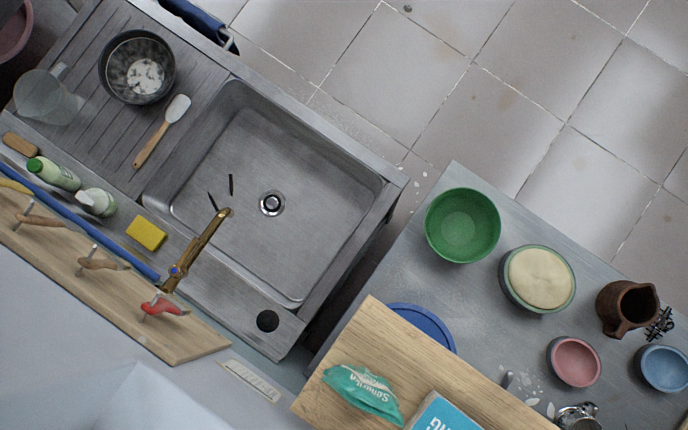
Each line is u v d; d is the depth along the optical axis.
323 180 2.306
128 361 0.995
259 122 2.329
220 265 2.036
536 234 2.103
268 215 2.292
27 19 2.684
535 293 1.980
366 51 2.996
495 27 3.006
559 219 2.912
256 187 2.304
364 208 2.295
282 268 2.274
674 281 2.881
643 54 2.990
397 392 1.320
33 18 2.697
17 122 2.086
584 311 2.077
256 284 2.063
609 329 1.988
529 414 1.315
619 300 1.907
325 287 2.028
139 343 1.122
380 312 1.337
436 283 2.087
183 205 2.298
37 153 2.075
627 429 2.038
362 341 1.331
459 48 2.996
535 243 2.100
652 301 1.928
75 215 1.749
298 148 2.318
